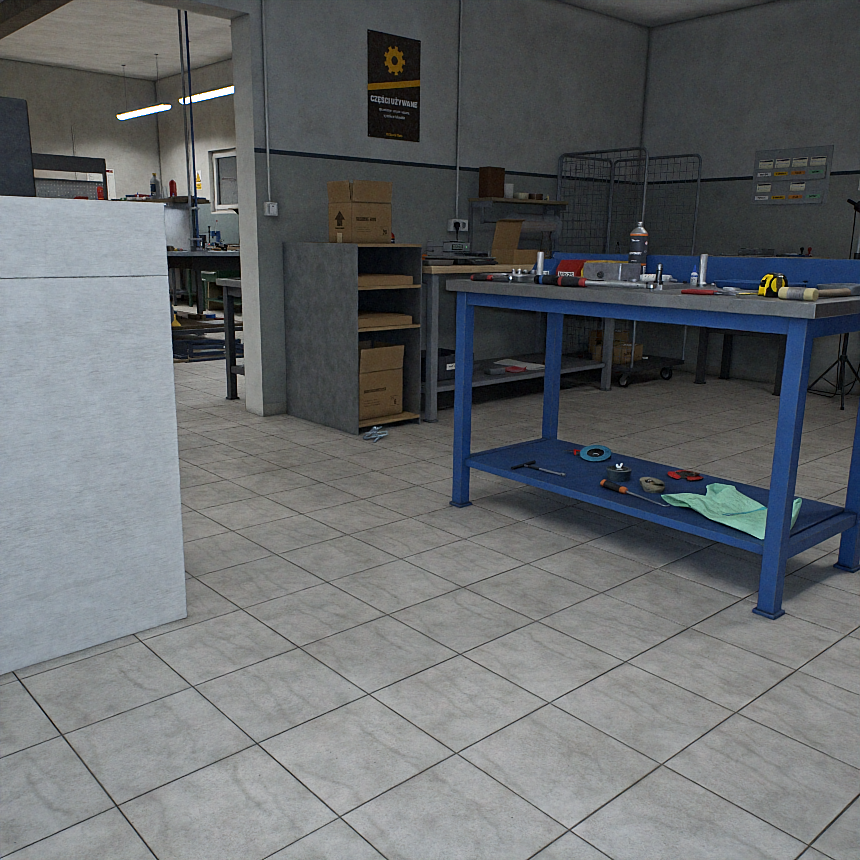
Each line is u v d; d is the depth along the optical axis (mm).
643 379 6455
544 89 6027
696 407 5396
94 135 12793
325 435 4506
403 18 5109
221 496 3433
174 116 12933
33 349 1950
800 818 1571
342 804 1586
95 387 2061
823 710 1931
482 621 2344
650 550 2899
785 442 2289
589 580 2636
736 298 2308
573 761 1725
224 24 9623
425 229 5522
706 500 2703
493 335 6136
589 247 6080
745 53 6149
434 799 1603
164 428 2200
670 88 6629
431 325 4725
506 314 6188
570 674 2067
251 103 4563
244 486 3573
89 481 2093
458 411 3261
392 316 4588
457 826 1532
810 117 5869
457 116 5531
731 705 1943
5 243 1872
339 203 4491
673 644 2229
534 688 2000
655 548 2918
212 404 5289
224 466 3877
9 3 8723
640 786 1651
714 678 2060
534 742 1787
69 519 2077
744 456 4183
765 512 2551
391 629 2289
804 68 5856
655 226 6895
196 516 3186
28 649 2069
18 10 8558
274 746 1762
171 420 2209
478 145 5701
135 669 2066
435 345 4768
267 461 3978
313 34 4724
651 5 6052
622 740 1800
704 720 1881
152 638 2224
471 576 2654
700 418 5063
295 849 1471
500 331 6178
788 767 1721
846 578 2686
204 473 3760
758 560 2824
